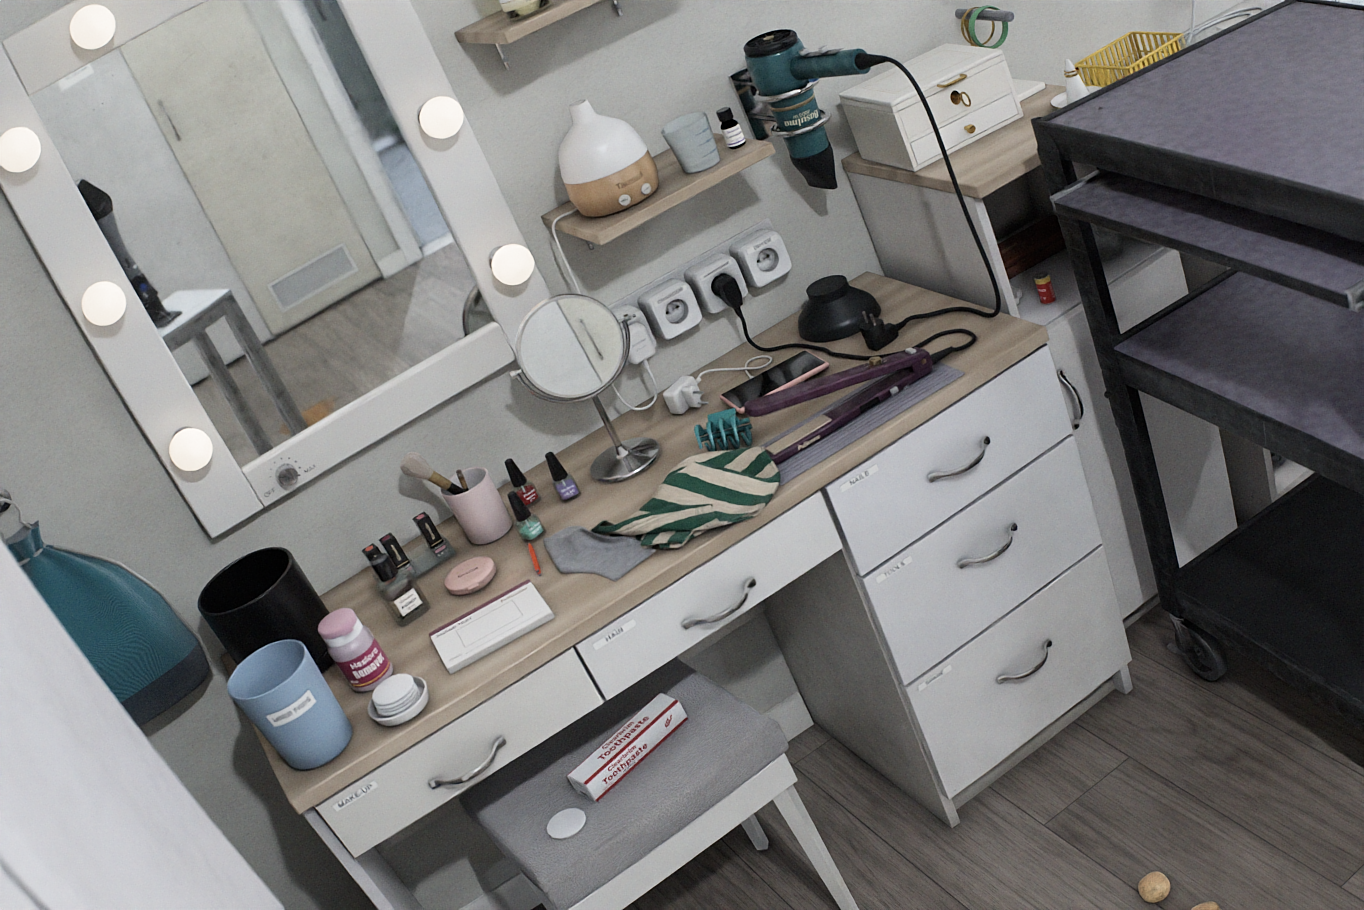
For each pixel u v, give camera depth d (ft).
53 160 5.518
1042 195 7.975
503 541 6.633
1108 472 7.489
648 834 6.142
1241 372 6.123
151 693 6.228
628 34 6.697
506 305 6.729
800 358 6.981
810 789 8.080
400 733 5.596
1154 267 7.201
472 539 6.672
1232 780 6.897
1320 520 7.376
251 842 7.082
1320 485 7.623
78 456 6.081
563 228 6.585
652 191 6.390
